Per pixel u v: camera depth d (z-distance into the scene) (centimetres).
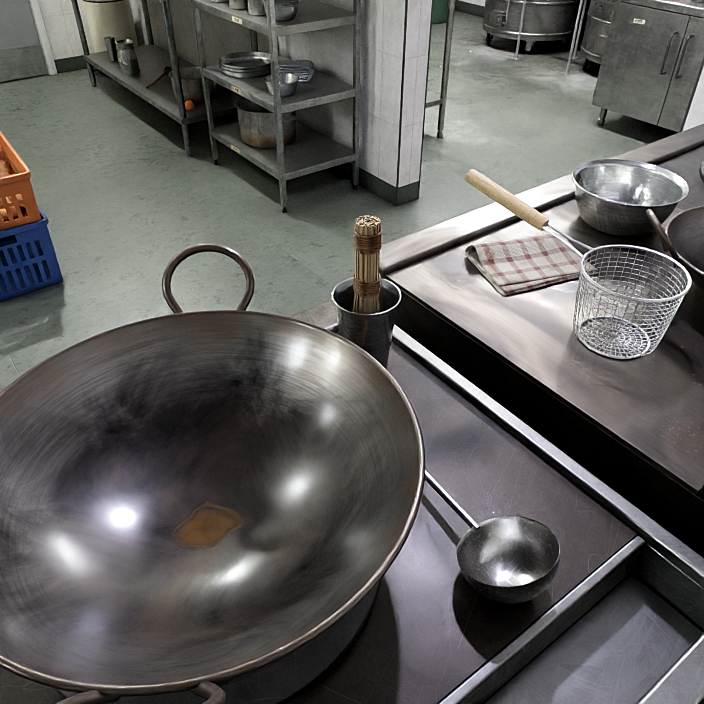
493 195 98.1
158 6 466.3
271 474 75.2
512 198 96.7
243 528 70.9
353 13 288.2
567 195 131.6
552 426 89.7
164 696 57.9
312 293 264.0
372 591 66.9
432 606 66.9
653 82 373.6
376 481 66.2
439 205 326.6
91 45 506.8
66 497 68.9
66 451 71.6
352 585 54.0
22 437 68.7
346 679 61.1
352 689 60.4
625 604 74.1
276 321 79.3
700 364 91.4
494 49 562.1
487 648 63.5
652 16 360.3
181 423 78.6
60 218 314.4
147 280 271.3
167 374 79.4
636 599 74.6
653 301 83.3
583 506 76.9
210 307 256.0
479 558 70.4
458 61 532.3
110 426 75.5
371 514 63.4
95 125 414.0
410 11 271.1
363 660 62.5
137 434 76.6
